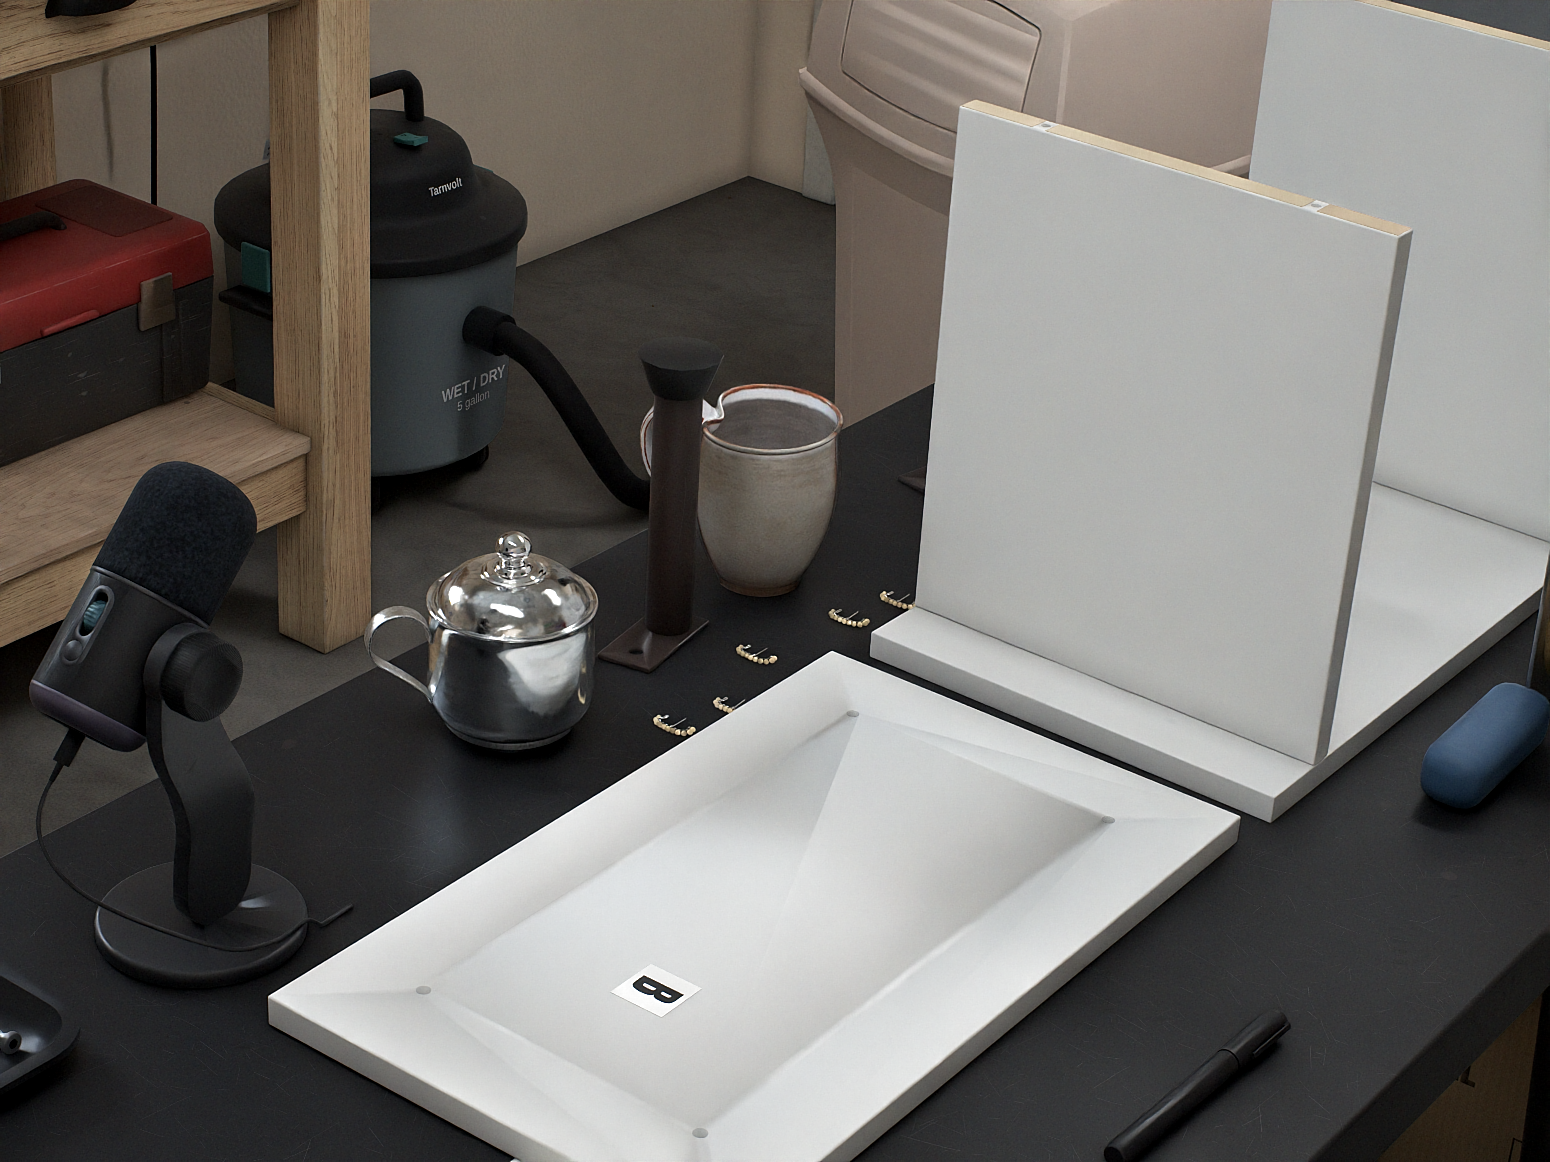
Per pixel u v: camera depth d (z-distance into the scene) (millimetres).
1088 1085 1400
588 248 4265
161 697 1364
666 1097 1347
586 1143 1316
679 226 4359
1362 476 1556
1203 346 1586
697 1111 1340
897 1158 1346
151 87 3446
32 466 3012
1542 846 1606
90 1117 1338
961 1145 1356
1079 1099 1391
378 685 1685
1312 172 1903
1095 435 1647
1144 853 1547
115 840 1534
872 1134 1349
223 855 1449
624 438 3725
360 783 1594
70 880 1500
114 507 2944
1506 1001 1516
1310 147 1897
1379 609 1798
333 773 1602
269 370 3419
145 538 1376
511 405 3791
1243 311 1563
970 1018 1413
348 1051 1374
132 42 2734
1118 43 2942
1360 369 1533
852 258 3241
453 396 3440
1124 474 1644
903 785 1592
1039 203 1618
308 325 3053
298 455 3099
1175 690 1673
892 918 1482
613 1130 1325
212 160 3661
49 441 3042
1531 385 1859
